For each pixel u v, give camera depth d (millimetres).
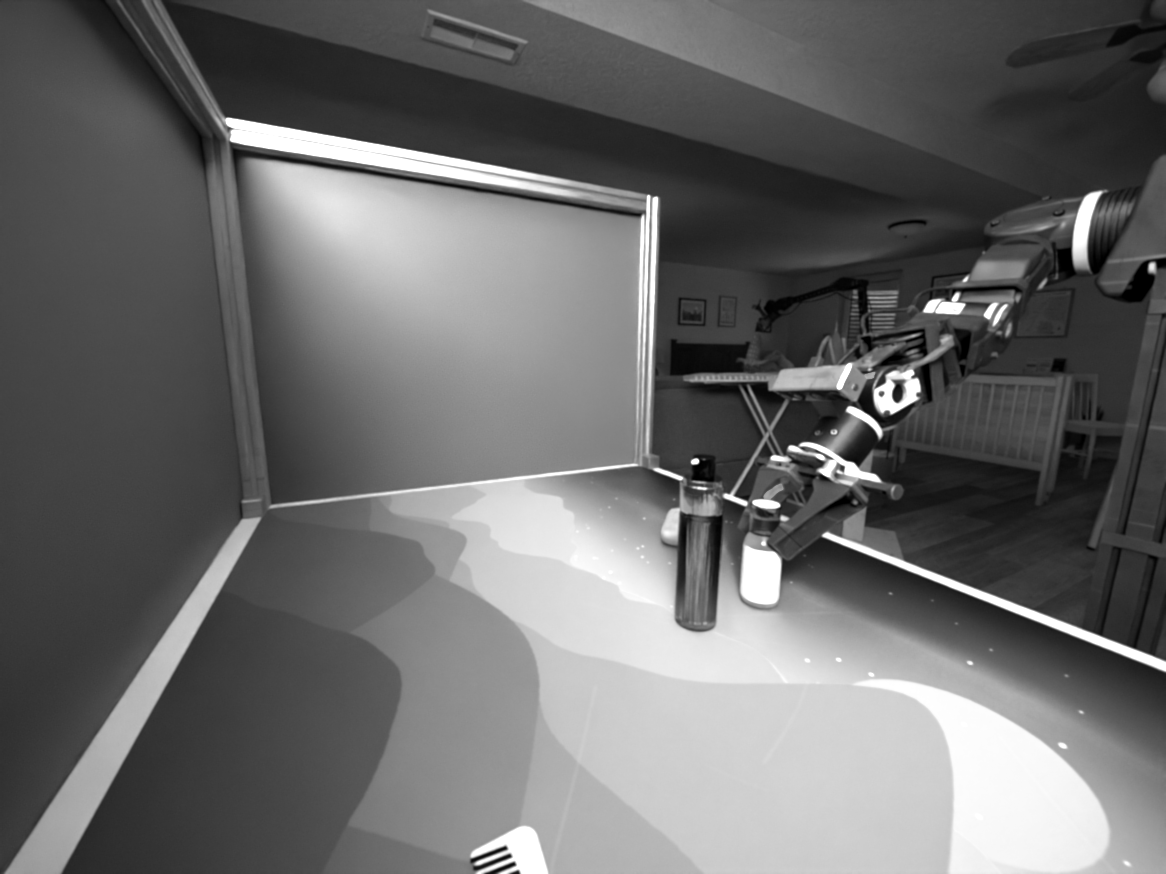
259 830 230
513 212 827
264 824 234
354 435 770
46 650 252
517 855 218
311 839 227
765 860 219
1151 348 530
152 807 241
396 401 791
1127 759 273
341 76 2217
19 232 255
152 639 374
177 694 322
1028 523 2809
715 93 1944
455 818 238
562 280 888
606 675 348
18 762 225
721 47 1787
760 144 2414
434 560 539
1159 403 528
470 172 763
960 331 505
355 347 750
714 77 1831
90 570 298
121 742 282
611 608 440
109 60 369
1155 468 534
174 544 432
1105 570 577
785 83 1957
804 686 337
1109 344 4595
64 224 297
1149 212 507
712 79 1845
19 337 250
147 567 376
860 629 408
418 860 218
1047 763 271
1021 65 1735
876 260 6400
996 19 1787
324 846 224
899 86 2258
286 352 709
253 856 218
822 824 236
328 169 695
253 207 663
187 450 483
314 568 516
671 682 341
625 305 958
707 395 2880
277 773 263
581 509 721
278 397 713
